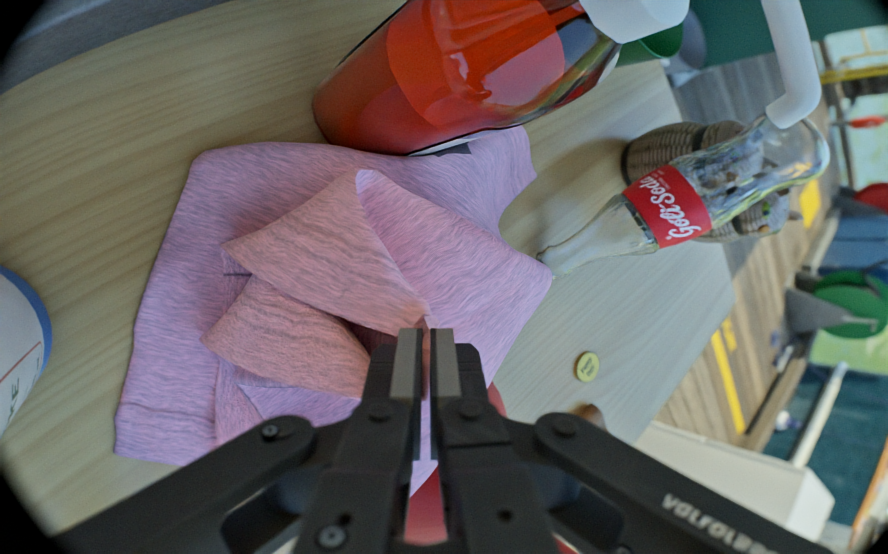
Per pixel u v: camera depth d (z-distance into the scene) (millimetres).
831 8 1350
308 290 138
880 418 2684
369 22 215
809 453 2759
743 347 2695
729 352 2571
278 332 138
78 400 154
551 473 83
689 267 409
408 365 109
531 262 190
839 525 2230
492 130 146
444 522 88
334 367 128
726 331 2523
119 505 62
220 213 175
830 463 2618
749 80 2595
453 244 164
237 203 175
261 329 141
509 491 65
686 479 73
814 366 3364
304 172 176
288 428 81
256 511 84
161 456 168
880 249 3045
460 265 165
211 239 176
